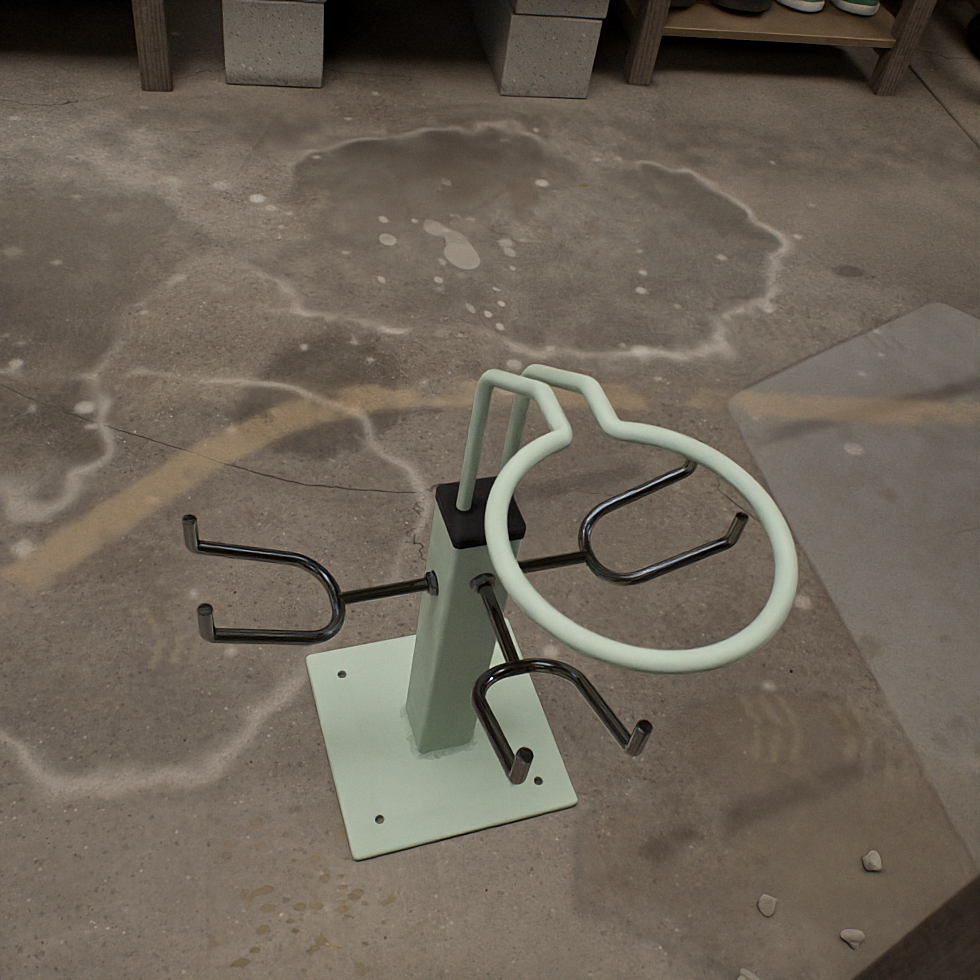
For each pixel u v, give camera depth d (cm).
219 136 154.6
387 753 91.7
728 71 191.6
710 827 91.9
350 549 107.0
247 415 117.6
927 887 90.9
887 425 131.2
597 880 87.3
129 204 140.6
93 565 101.5
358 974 79.8
